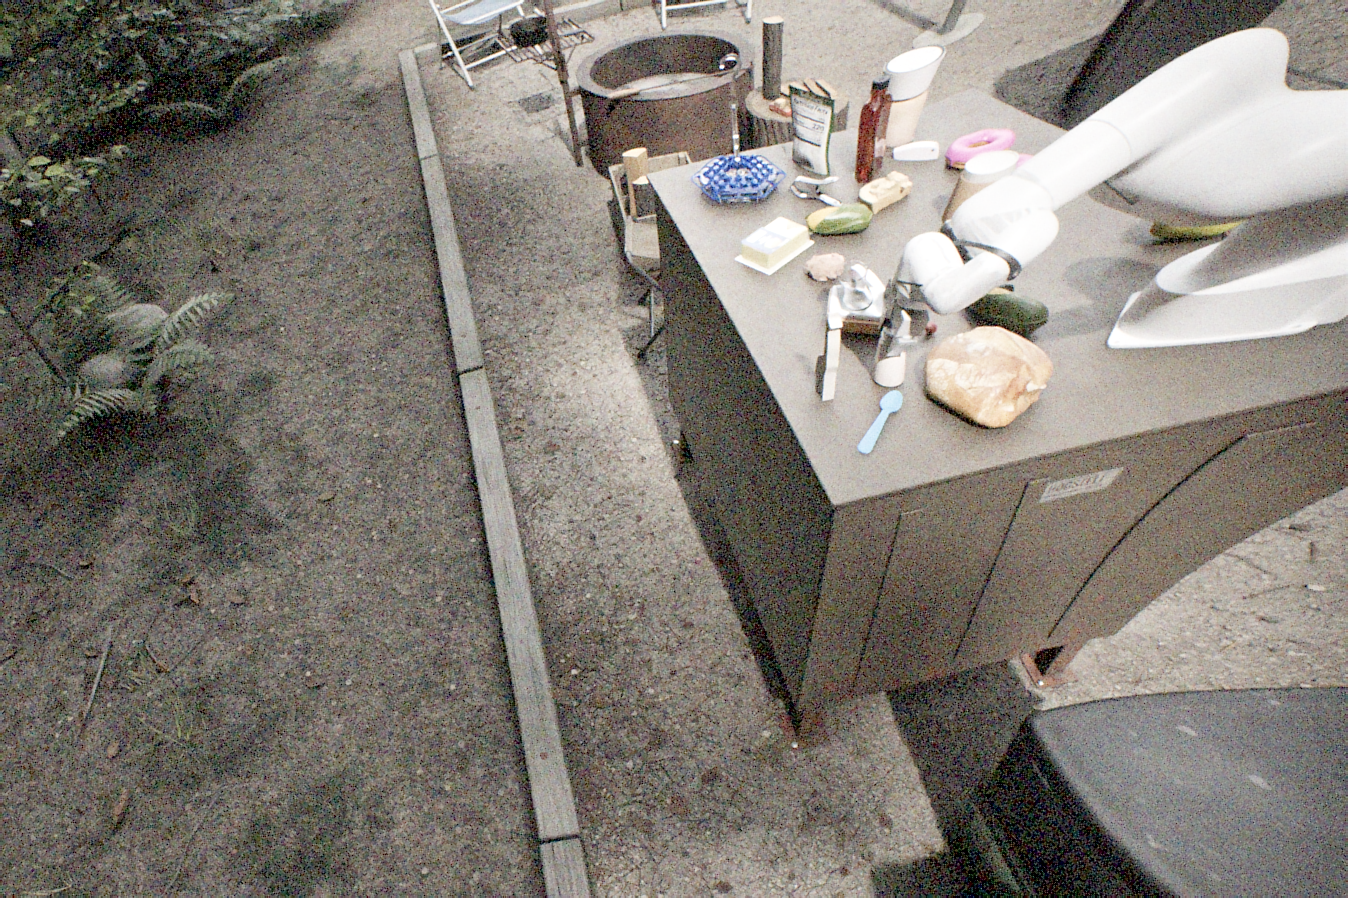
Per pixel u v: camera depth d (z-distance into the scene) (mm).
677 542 2411
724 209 1750
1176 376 1176
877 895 1697
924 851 1714
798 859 1804
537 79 4576
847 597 1457
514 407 2966
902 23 3820
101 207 4873
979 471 1186
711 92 3131
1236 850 1120
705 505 2458
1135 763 1188
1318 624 1790
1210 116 969
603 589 2391
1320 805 1141
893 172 1585
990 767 1764
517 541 2459
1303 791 1150
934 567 1402
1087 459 1194
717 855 1869
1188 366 1181
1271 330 1176
